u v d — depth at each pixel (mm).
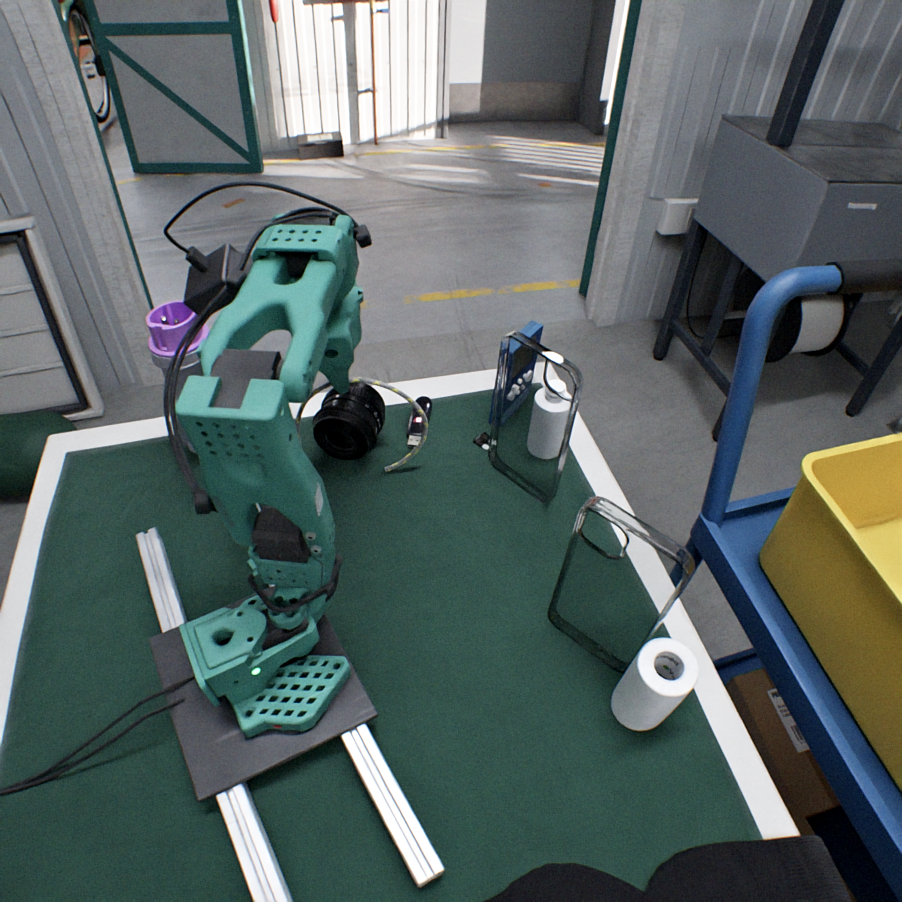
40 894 337
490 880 360
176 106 2715
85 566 510
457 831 381
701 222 1589
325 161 3101
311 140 3073
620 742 427
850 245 1278
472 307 2135
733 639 1275
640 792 401
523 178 3006
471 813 390
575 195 2885
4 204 1300
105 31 2475
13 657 446
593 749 424
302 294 331
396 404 676
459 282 2250
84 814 370
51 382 1604
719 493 584
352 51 2936
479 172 3038
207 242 2439
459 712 442
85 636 463
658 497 1558
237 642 371
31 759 391
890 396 1906
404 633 487
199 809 380
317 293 333
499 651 479
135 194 2809
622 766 415
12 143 1217
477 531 561
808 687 479
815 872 361
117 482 581
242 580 513
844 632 473
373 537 552
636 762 416
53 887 340
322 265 351
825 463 514
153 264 2310
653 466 1635
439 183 2913
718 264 2011
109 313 1588
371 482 597
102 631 468
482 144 3355
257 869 343
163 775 394
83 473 586
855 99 1659
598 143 3484
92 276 1495
